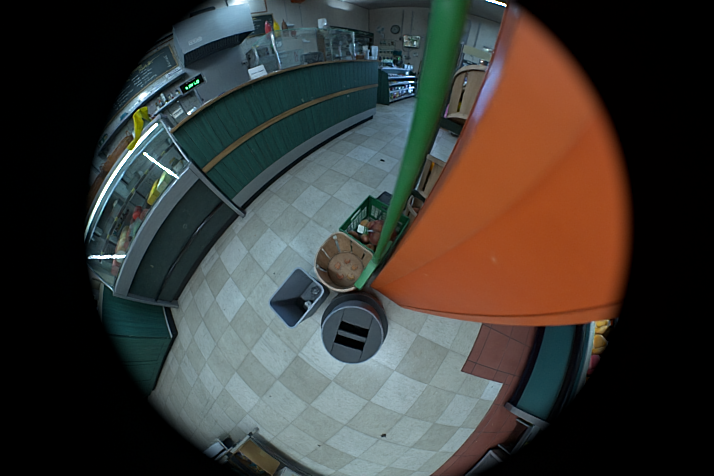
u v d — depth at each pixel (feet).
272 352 2.292
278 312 2.011
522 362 1.515
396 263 0.868
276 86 2.555
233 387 1.557
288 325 1.873
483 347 2.116
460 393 1.608
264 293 2.984
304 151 5.008
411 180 0.505
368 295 2.611
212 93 3.893
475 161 0.198
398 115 7.793
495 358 1.870
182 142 1.473
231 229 3.873
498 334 2.189
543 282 0.210
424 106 0.267
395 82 7.946
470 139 0.179
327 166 5.083
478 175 0.212
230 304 2.747
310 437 1.114
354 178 4.728
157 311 1.561
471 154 0.195
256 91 2.248
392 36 7.168
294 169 5.099
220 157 2.527
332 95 4.169
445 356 2.207
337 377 2.109
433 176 2.000
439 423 1.219
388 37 7.424
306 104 3.683
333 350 1.496
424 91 0.236
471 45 4.395
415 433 1.153
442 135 6.617
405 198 0.605
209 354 1.888
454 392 1.662
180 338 1.815
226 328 2.404
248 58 3.798
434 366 2.120
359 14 5.121
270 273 3.239
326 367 2.223
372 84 5.231
